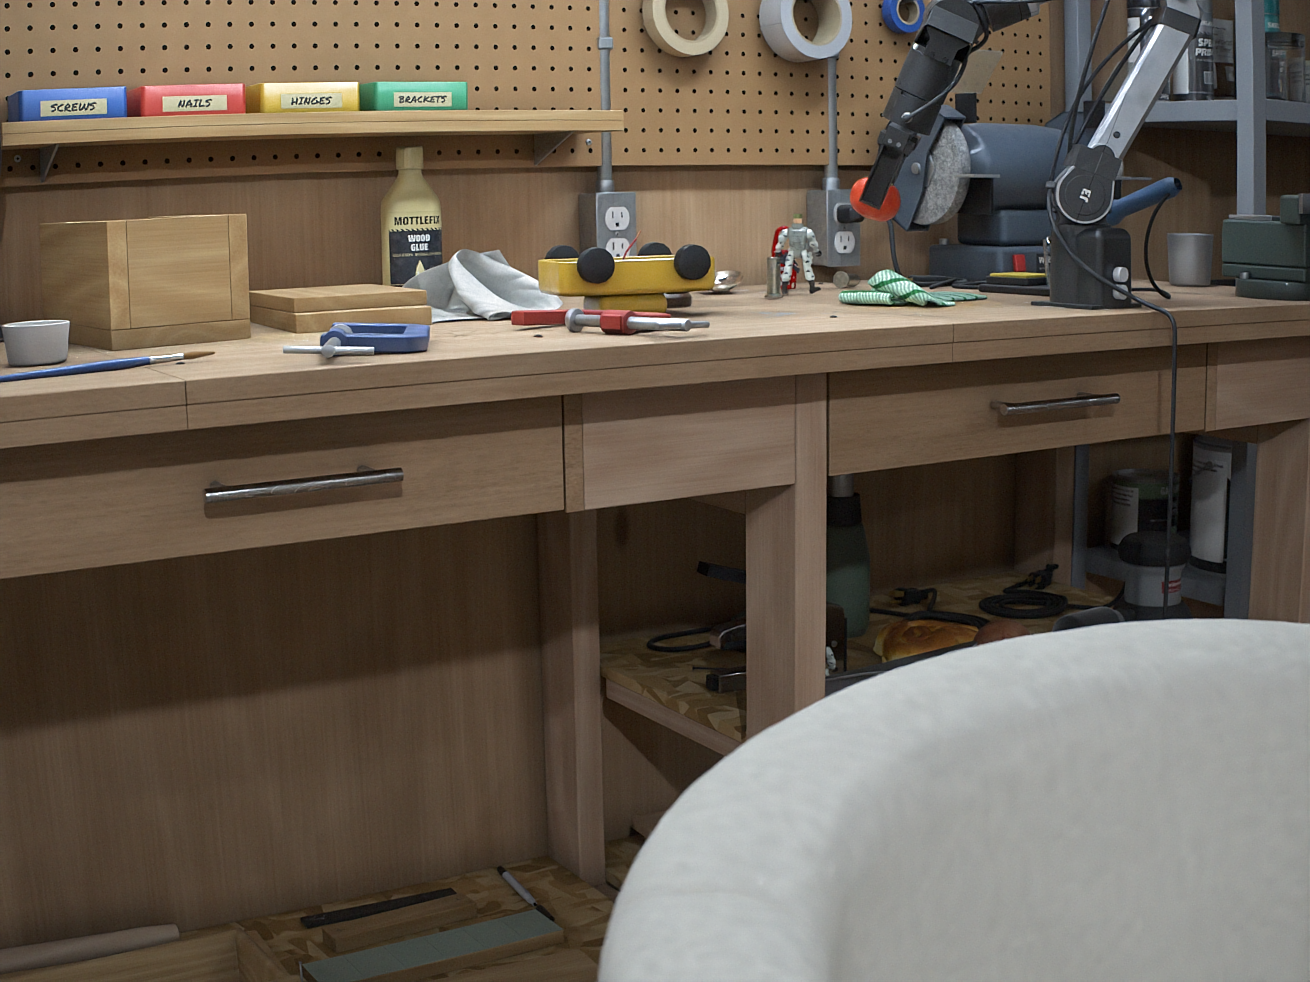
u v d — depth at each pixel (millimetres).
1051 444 1801
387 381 1315
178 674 1915
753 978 597
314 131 1763
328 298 1640
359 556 2013
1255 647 886
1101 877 839
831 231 2239
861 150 2273
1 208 1733
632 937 628
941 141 2161
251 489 1307
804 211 2272
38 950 1813
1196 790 855
